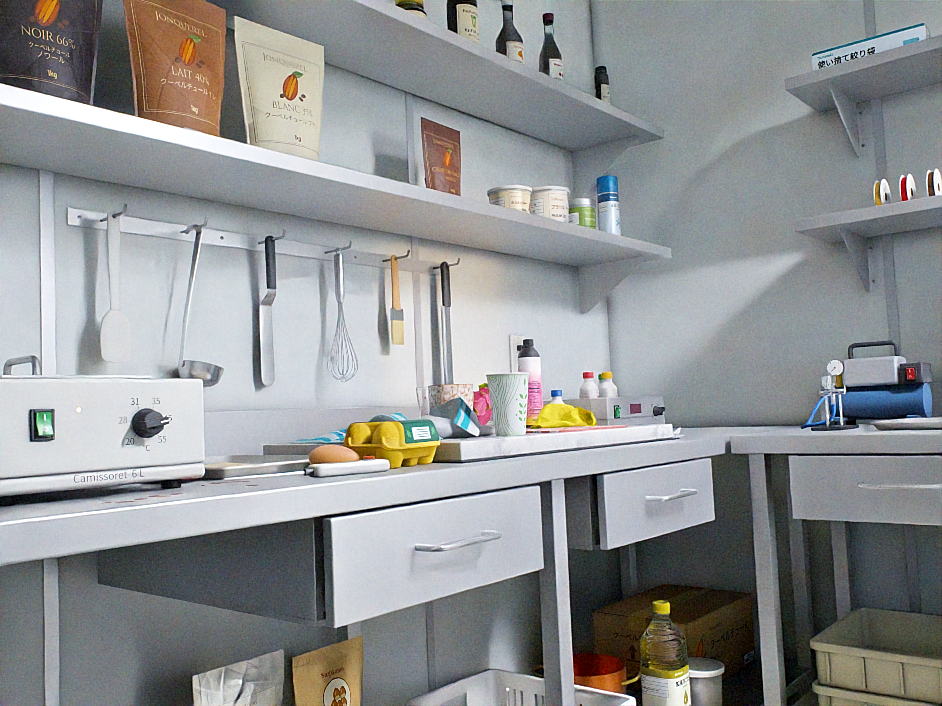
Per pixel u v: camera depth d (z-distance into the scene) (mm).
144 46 1457
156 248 1634
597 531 1578
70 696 1450
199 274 1700
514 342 2449
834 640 2009
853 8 2372
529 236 2214
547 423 1797
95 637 1489
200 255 1705
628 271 2609
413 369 2138
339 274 1904
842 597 2278
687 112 2688
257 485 1059
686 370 2670
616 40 2861
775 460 2483
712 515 1846
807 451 1805
